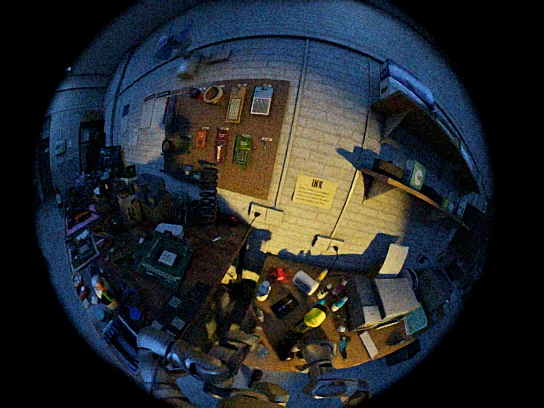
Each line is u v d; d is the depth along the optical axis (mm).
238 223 752
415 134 347
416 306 181
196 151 683
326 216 644
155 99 657
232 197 742
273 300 498
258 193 672
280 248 777
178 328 182
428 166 370
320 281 578
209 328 511
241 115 566
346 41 289
